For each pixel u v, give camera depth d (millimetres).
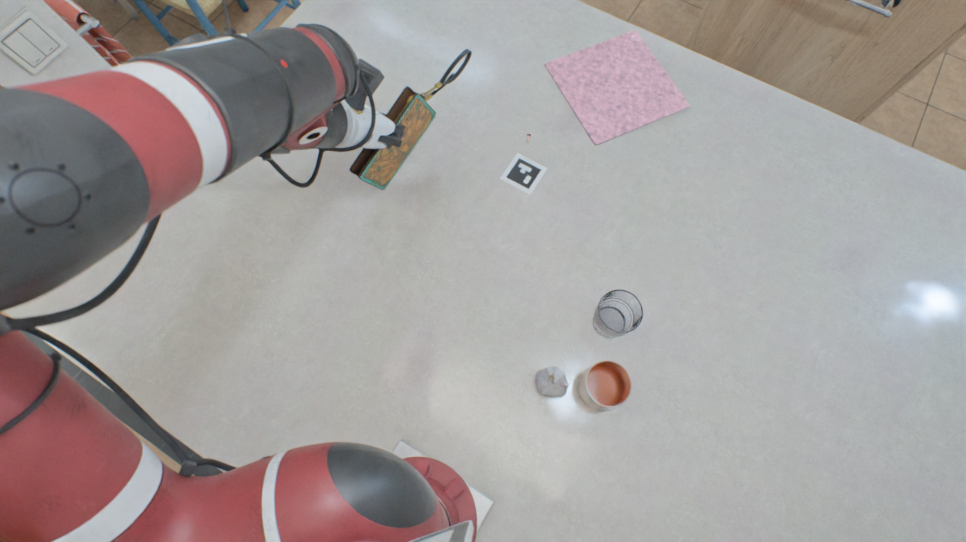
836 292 940
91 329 910
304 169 1028
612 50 1135
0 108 220
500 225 986
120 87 275
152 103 283
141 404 864
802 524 803
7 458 337
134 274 947
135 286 939
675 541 794
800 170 1032
